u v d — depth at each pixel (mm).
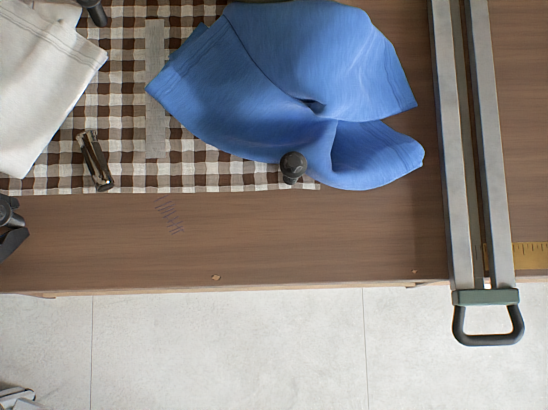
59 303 1515
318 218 702
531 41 751
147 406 1478
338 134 706
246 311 1527
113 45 730
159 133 704
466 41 748
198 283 684
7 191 694
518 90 739
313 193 707
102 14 712
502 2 759
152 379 1490
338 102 646
